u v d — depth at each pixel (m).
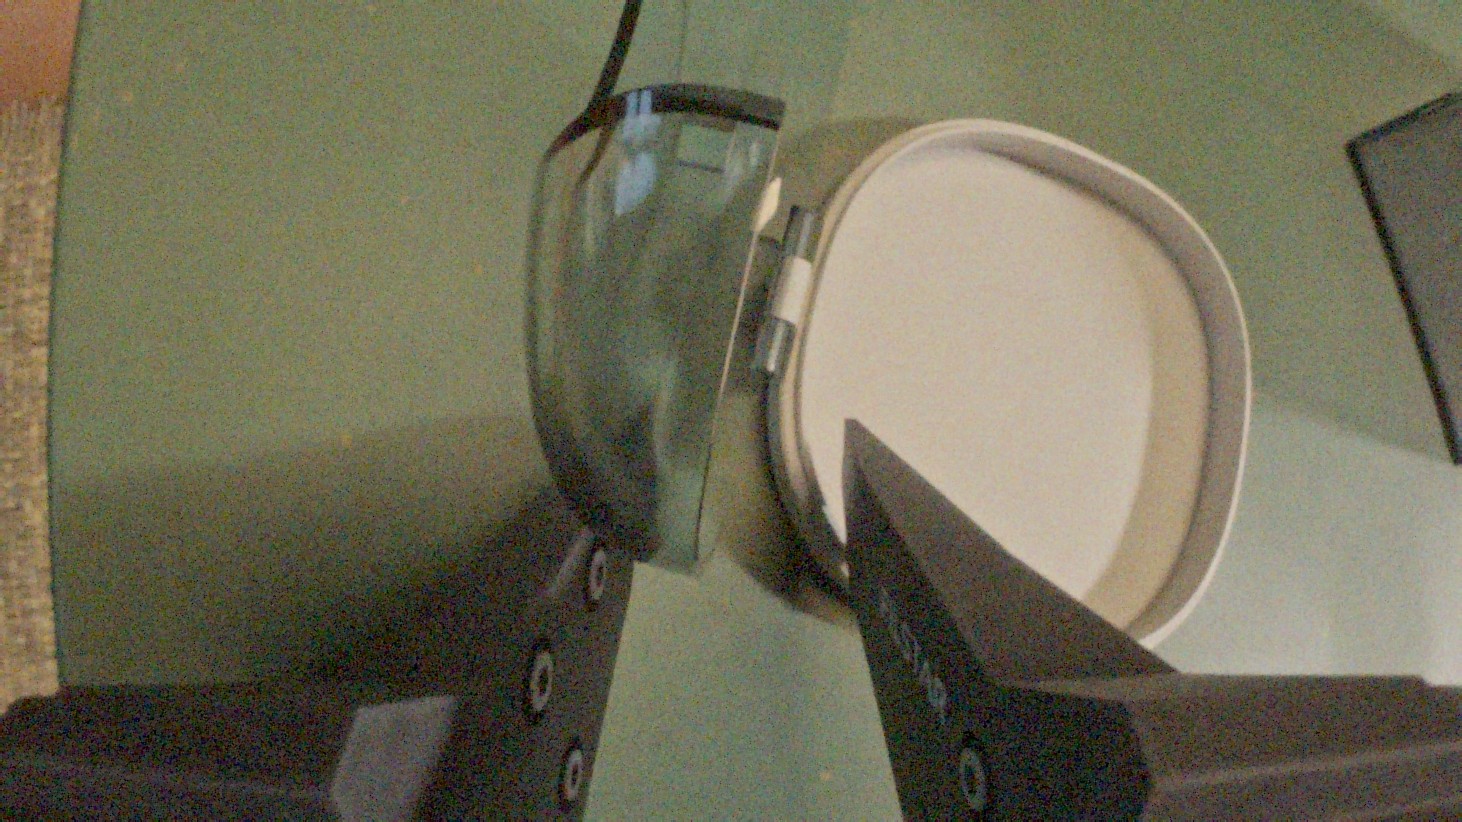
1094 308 0.156
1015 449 0.149
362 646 0.078
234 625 0.119
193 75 0.124
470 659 0.076
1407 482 0.176
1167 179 0.166
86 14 0.121
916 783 0.096
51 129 0.556
